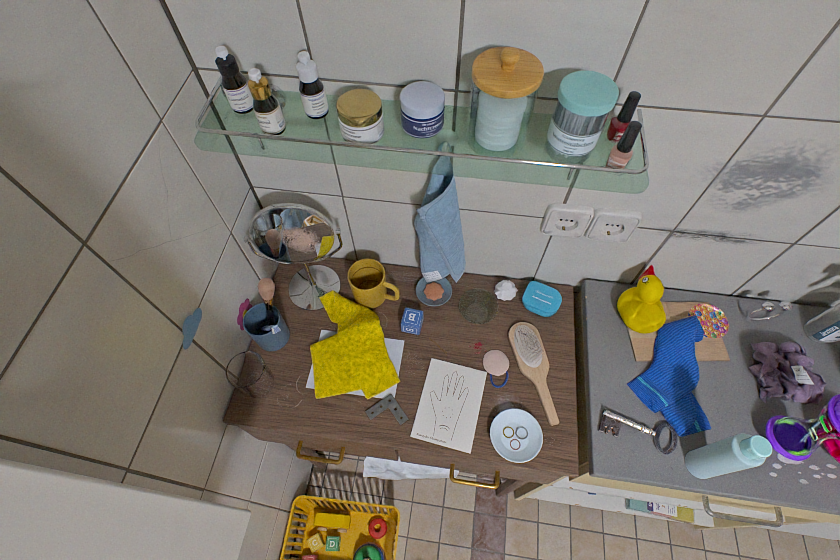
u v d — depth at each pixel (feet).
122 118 1.783
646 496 3.733
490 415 2.863
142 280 2.005
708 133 2.085
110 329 1.853
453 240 2.759
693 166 2.258
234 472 3.166
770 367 2.759
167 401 2.294
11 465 0.811
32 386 1.536
